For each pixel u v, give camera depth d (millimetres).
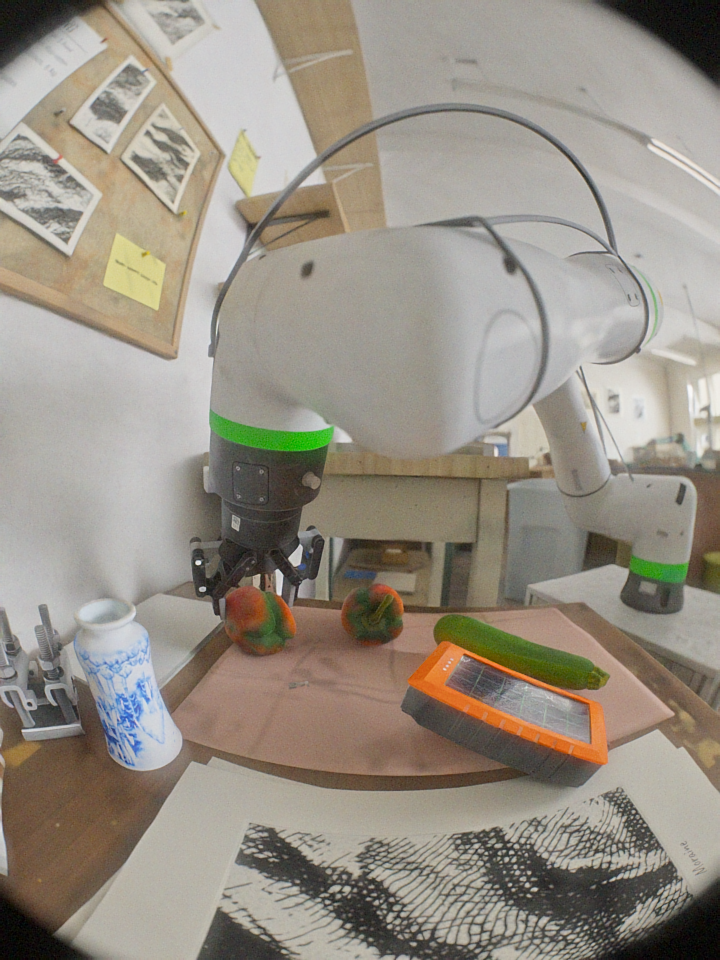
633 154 1148
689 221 1392
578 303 128
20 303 205
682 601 387
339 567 2322
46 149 118
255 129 588
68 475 324
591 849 67
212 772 159
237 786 151
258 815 129
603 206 142
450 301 85
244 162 596
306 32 376
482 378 98
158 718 167
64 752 125
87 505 358
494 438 6716
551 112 1150
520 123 90
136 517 460
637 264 2812
